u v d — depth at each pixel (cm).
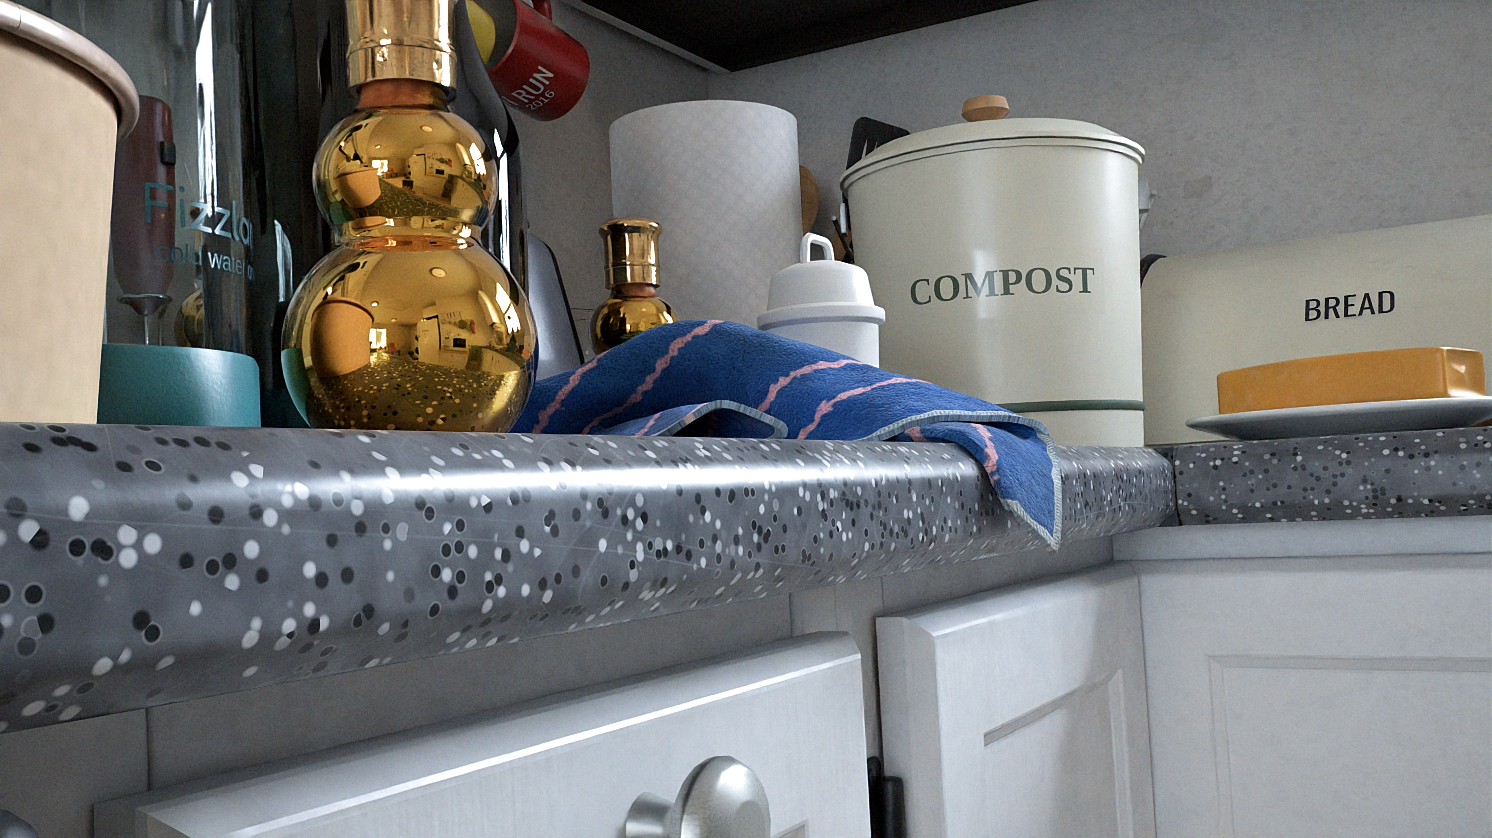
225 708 23.8
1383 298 96.4
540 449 25.6
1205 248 127.0
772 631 40.4
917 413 46.4
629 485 27.0
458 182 33.3
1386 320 95.3
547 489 24.7
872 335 61.8
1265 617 65.8
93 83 25.5
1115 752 64.1
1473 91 116.1
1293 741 65.6
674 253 84.1
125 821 20.9
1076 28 133.6
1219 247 126.3
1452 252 96.8
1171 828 67.8
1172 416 100.8
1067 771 58.2
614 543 26.3
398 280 31.9
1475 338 91.7
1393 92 119.2
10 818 17.0
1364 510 61.8
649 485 27.5
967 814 46.9
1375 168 119.8
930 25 141.2
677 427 43.8
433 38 34.2
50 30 23.4
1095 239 82.1
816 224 147.6
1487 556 61.7
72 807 21.2
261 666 19.6
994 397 81.0
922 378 83.1
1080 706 60.4
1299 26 123.3
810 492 33.4
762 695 35.6
